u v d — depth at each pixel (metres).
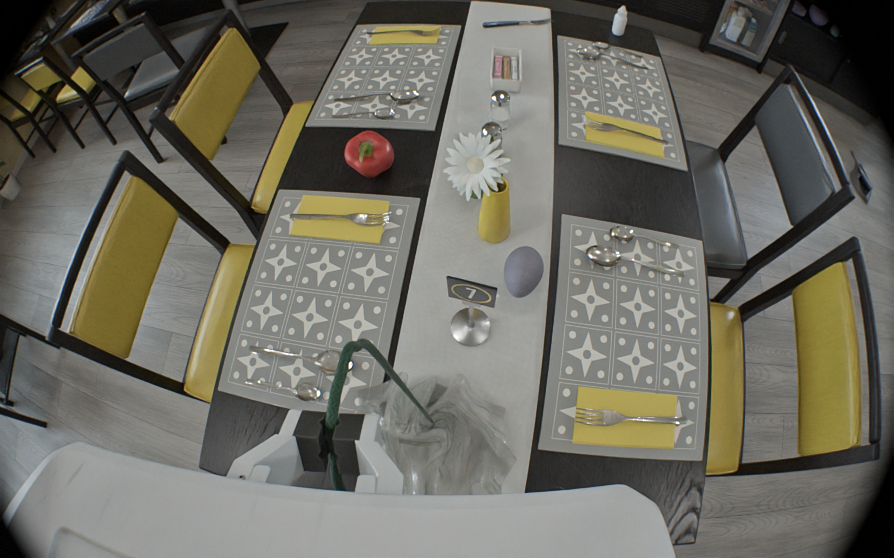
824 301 0.617
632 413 0.580
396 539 0.094
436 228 0.719
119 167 0.723
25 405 1.430
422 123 0.803
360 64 0.891
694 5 1.635
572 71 0.842
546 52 0.875
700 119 1.723
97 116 1.765
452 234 0.712
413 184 0.756
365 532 0.096
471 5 0.967
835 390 0.542
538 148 0.767
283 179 0.787
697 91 1.799
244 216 1.169
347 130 0.819
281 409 0.629
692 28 1.786
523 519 0.100
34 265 1.746
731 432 0.810
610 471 0.560
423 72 0.862
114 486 0.095
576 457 0.573
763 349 1.309
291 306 0.684
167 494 0.098
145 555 0.077
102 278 0.710
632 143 0.755
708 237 0.992
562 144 0.765
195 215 0.979
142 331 1.523
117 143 1.998
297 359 0.651
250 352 0.659
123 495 0.093
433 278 0.687
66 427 1.382
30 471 1.298
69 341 0.636
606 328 0.633
